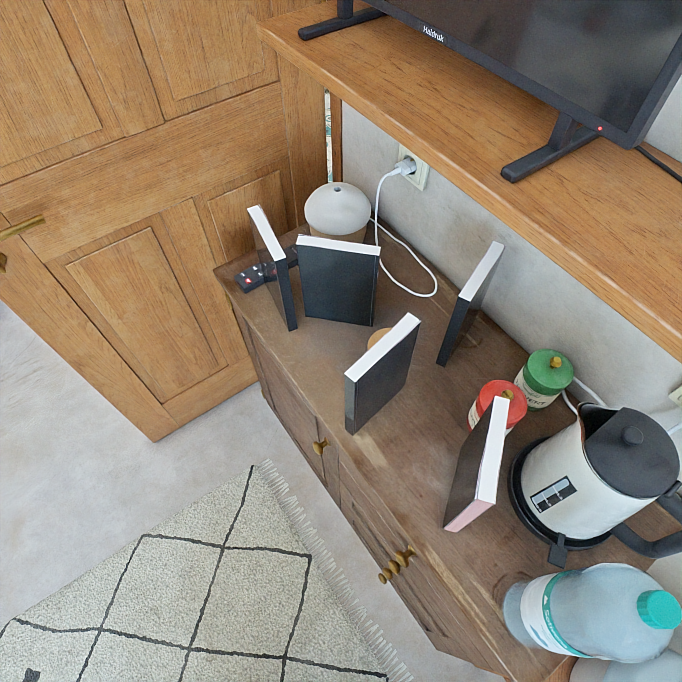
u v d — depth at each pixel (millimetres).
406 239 1043
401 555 749
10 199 764
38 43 637
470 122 519
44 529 1457
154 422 1521
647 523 695
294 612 1321
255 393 1729
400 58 603
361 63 596
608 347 702
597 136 496
